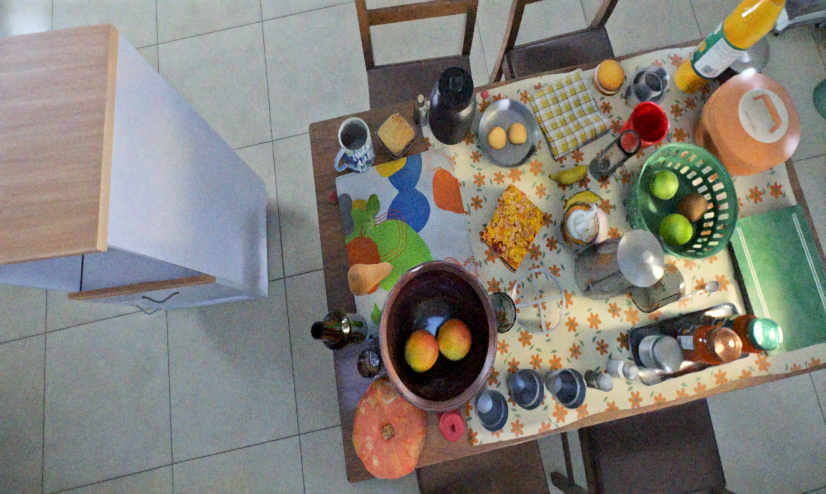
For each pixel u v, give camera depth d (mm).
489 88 1004
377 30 1893
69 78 799
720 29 849
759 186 946
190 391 1609
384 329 743
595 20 1390
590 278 834
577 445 1548
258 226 1572
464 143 978
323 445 1564
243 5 1932
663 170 908
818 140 1756
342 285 921
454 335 753
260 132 1808
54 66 804
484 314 763
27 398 1615
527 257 925
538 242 931
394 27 1894
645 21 1878
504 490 1114
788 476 1516
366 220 939
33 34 818
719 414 1559
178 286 1155
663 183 892
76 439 1583
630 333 879
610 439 1130
